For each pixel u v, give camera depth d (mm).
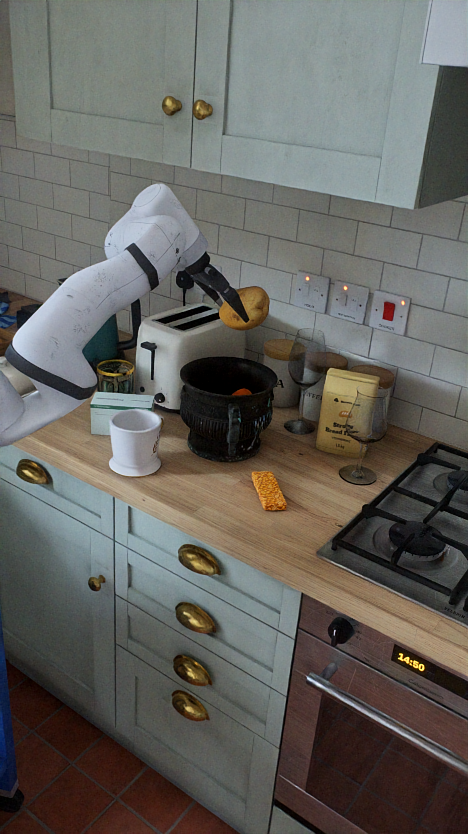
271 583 1293
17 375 1648
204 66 1298
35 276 2269
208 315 1702
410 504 1369
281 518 1308
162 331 1589
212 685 1497
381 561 1171
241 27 1239
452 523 1321
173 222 1123
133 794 1791
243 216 1739
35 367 1009
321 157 1224
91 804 1759
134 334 1827
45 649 1867
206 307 1759
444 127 1152
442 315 1529
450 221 1453
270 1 1194
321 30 1160
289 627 1292
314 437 1598
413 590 1144
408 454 1558
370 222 1554
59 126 1555
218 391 1585
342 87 1171
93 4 1405
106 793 1788
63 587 1714
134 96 1421
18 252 2278
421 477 1462
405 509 1352
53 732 1935
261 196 1691
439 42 926
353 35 1133
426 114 1100
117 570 1546
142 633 1584
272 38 1213
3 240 2302
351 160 1195
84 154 1975
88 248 2088
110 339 1817
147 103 1408
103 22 1406
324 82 1186
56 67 1515
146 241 1082
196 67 1308
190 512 1305
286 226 1679
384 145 1154
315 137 1227
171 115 1346
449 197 1271
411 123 1118
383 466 1504
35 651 1892
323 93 1193
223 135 1323
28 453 1597
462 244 1454
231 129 1318
